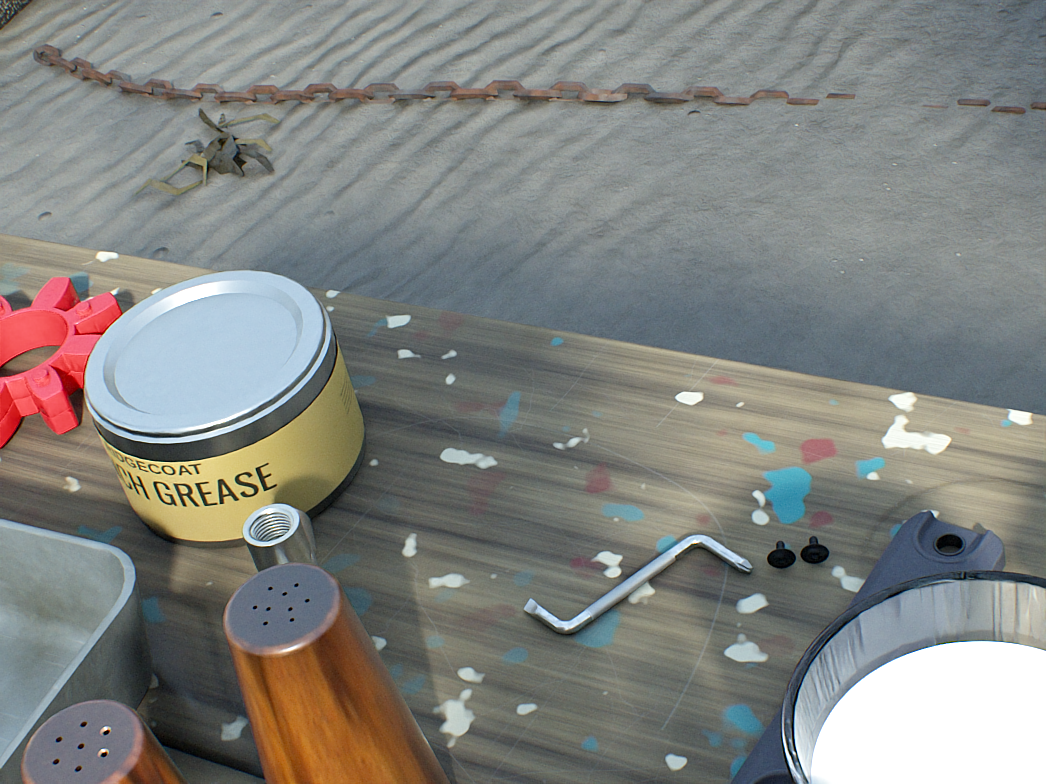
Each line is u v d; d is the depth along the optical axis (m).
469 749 0.524
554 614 0.557
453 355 0.660
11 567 0.578
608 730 0.520
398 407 0.644
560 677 0.538
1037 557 0.537
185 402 0.585
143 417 0.578
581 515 0.587
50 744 0.426
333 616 0.441
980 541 0.536
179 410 0.582
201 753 0.548
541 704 0.531
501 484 0.604
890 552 0.541
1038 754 0.388
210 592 0.592
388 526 0.600
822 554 0.548
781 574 0.552
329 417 0.598
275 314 0.611
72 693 0.517
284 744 0.455
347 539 0.599
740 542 0.565
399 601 0.573
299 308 0.606
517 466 0.610
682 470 0.593
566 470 0.604
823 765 0.397
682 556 0.565
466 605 0.567
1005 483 0.562
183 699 0.559
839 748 0.399
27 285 0.747
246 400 0.575
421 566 0.583
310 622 0.440
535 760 0.517
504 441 0.620
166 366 0.601
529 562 0.575
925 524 0.546
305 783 0.462
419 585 0.577
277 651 0.436
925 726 0.399
